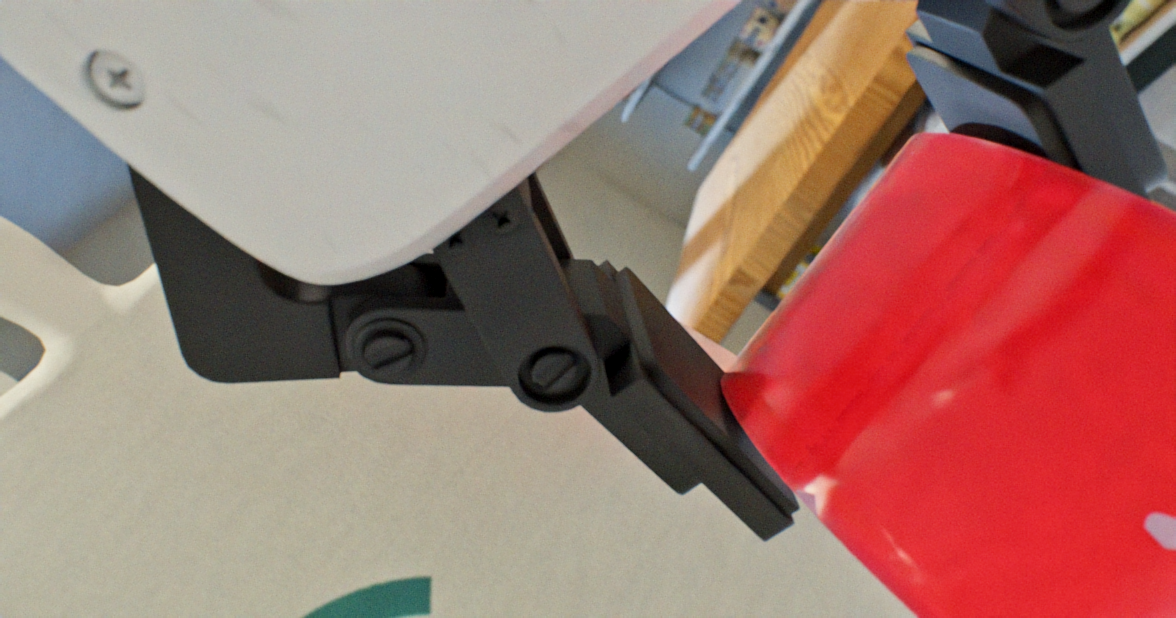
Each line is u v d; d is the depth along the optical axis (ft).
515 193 0.284
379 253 0.267
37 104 7.310
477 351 0.337
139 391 0.452
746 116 10.856
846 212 11.364
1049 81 0.277
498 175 0.257
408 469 0.478
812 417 0.322
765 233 2.590
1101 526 0.250
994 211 0.297
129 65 0.227
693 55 10.570
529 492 0.495
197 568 0.415
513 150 0.252
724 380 0.406
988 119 0.325
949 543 0.271
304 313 0.327
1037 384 0.266
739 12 9.912
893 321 0.311
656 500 0.520
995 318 0.281
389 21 0.222
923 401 0.289
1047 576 0.255
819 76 3.433
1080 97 0.279
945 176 0.327
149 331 0.471
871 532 0.287
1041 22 0.272
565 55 0.237
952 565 0.269
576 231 11.881
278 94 0.230
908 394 0.294
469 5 0.223
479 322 0.309
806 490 0.310
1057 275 0.272
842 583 0.532
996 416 0.271
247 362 0.336
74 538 0.405
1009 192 0.296
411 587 0.444
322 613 0.423
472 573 0.458
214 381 0.339
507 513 0.483
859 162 4.243
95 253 9.031
